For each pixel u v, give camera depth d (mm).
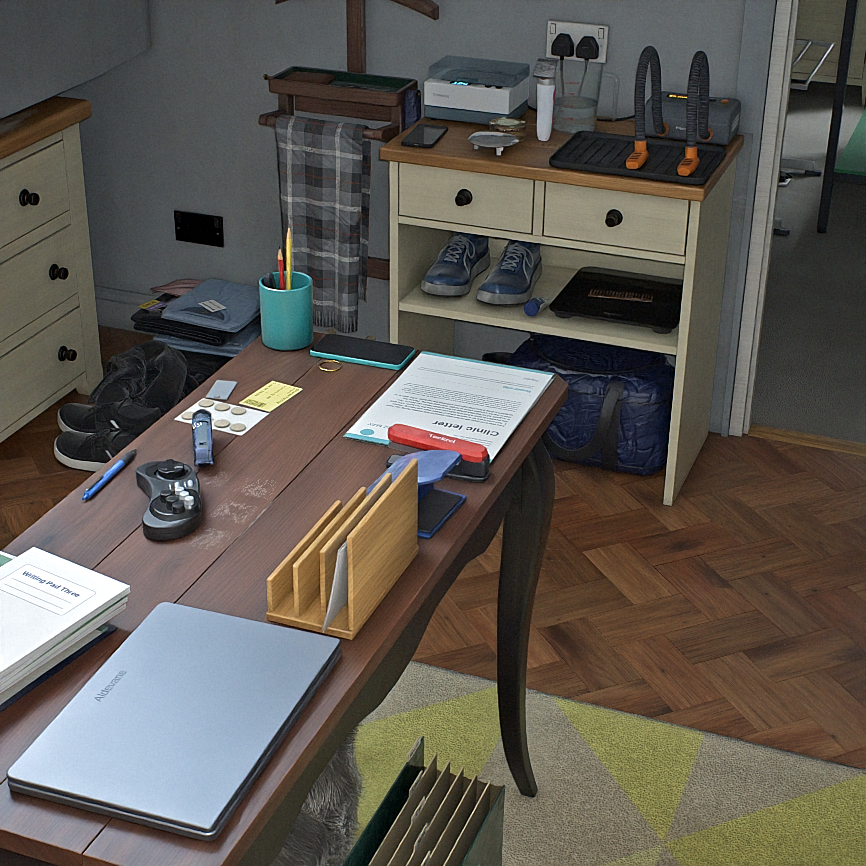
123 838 1448
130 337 4470
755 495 3700
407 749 2847
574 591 3327
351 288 3856
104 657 1699
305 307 2390
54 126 3707
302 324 2398
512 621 2475
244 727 1564
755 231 3721
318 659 1667
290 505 1993
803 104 6698
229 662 1660
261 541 1915
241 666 1654
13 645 1630
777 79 3549
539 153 3468
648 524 3577
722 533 3545
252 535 1927
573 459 3758
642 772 2797
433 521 1947
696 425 3774
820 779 2786
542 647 3145
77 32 3774
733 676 3065
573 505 3650
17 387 3797
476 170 3432
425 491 2003
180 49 4075
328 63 3938
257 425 2189
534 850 2617
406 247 3672
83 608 1692
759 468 3819
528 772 2684
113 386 3848
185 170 4228
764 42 3510
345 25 3877
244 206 4209
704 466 3825
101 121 4259
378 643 1727
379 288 4165
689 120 3317
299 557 1806
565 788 2757
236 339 4120
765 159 3638
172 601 1797
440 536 1930
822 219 5267
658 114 3465
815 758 2837
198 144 4178
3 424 3769
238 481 2047
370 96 3712
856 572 3405
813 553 3473
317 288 3889
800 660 3115
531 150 3487
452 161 3444
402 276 3681
